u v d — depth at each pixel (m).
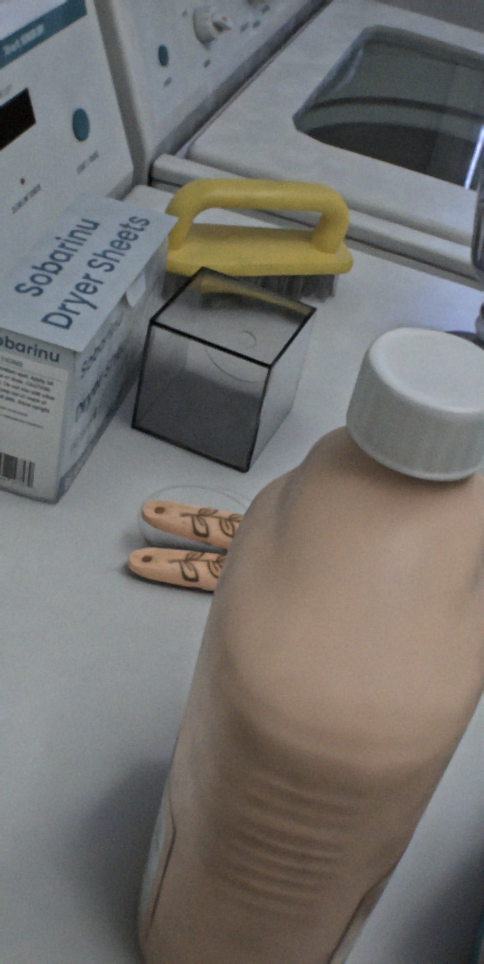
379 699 0.340
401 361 0.344
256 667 0.347
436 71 1.432
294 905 0.392
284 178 1.026
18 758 0.540
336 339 0.857
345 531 0.351
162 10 1.026
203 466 0.722
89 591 0.628
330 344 0.850
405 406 0.333
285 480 0.396
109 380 0.697
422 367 0.344
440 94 1.446
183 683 0.592
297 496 0.367
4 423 0.646
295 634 0.346
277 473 0.730
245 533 0.388
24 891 0.487
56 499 0.671
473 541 0.358
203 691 0.373
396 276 0.945
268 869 0.381
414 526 0.350
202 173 1.017
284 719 0.343
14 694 0.567
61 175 0.868
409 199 1.033
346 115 1.430
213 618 0.374
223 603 0.370
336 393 0.805
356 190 1.027
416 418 0.333
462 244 1.009
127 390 0.756
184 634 0.617
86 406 0.661
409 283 0.940
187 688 0.590
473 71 1.434
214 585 0.635
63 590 0.625
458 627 0.354
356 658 0.342
